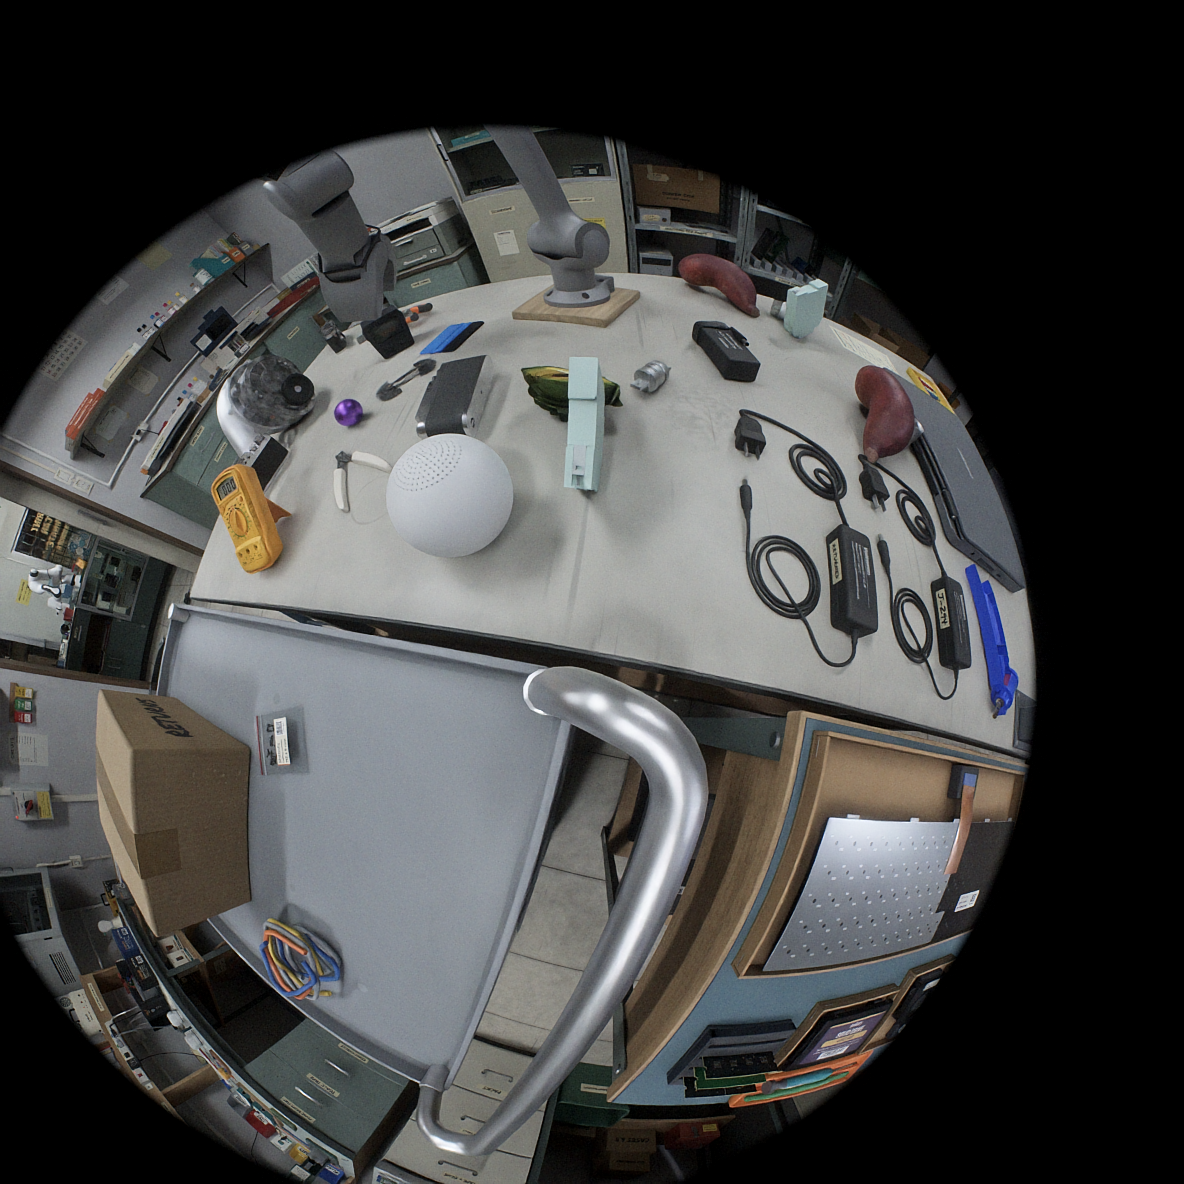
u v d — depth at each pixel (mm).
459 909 188
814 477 179
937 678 115
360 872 214
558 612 239
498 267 863
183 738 217
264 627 282
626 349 255
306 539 341
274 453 378
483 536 218
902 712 133
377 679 230
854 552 144
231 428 333
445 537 208
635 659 219
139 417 771
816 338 164
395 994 190
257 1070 332
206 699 310
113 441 693
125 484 881
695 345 229
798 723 138
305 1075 399
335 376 426
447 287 942
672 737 92
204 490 1039
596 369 135
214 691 305
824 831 106
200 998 661
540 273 870
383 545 299
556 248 184
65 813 693
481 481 188
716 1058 87
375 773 221
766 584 192
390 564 292
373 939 203
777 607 187
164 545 1334
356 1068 504
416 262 792
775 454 194
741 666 193
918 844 70
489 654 819
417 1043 175
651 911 84
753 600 195
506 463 272
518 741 195
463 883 191
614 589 229
